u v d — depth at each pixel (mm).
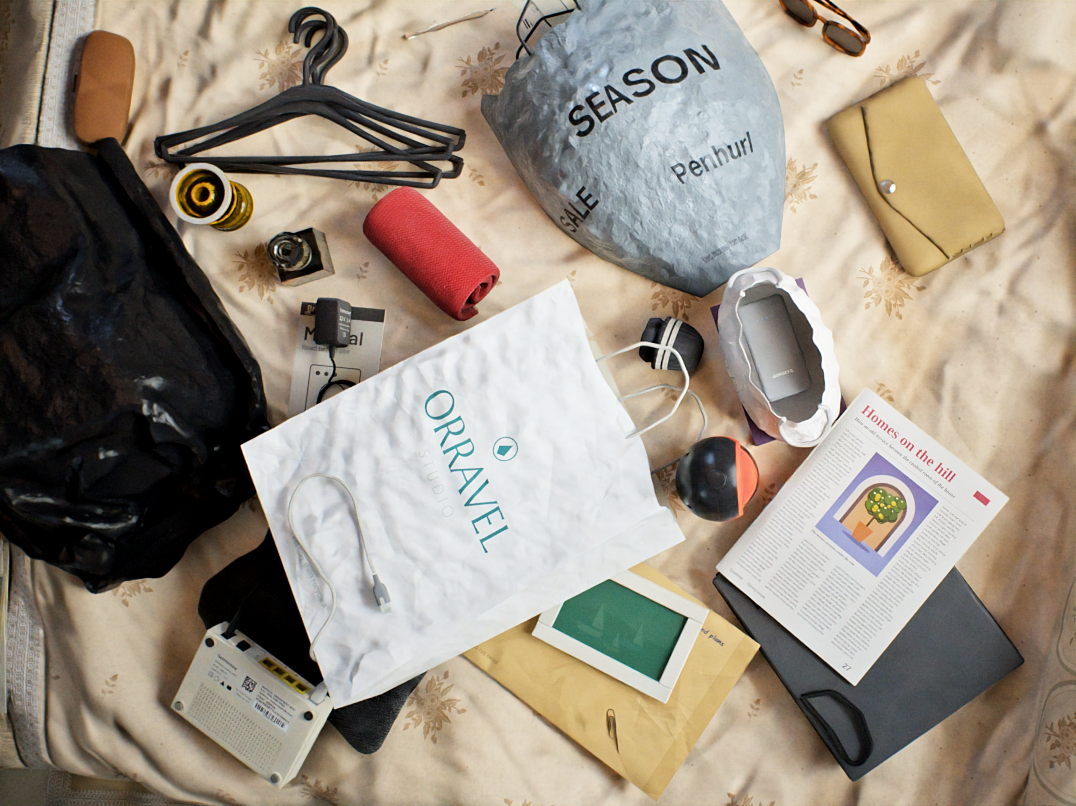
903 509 1118
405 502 1039
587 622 1142
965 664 1098
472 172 1215
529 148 1127
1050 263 1158
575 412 1082
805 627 1114
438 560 1028
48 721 1165
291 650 1144
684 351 1132
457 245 1142
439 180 1197
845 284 1179
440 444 1055
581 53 1094
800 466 1139
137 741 1152
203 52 1245
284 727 1103
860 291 1178
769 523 1130
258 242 1226
